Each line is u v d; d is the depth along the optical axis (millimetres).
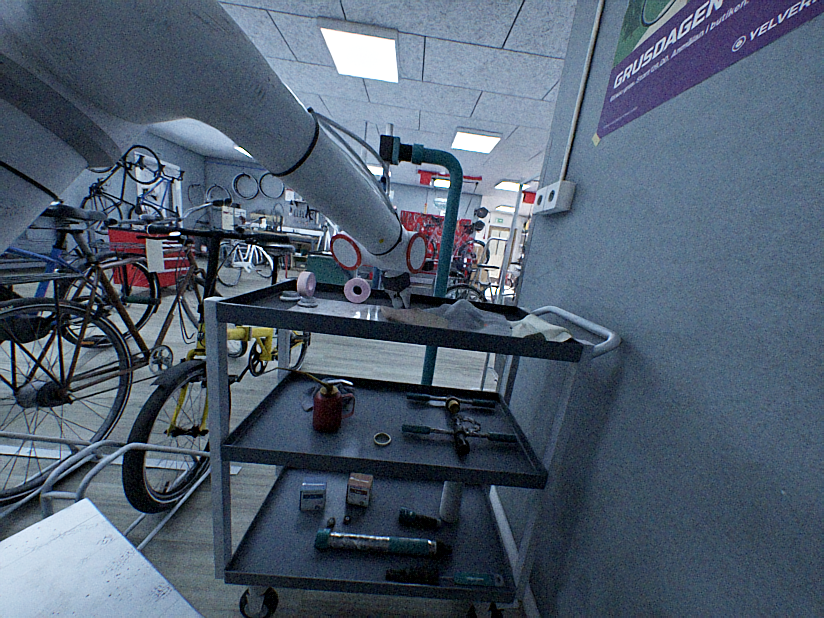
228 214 1796
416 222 7646
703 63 503
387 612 802
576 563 671
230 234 1163
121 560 301
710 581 402
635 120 652
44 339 2089
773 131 391
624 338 608
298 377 937
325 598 815
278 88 251
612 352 637
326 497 911
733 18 461
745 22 443
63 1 175
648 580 492
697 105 506
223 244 4371
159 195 9884
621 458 579
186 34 195
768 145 395
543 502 646
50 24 182
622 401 593
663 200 553
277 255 1693
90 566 292
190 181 6855
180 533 933
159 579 289
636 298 589
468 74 2517
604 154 748
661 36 604
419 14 1935
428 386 954
